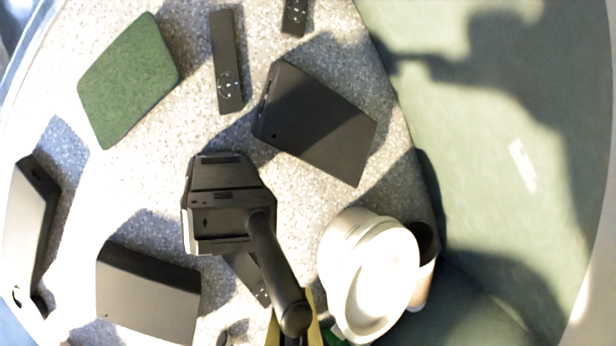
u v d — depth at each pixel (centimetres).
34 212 19.2
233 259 29.4
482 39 13.8
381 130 31.5
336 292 26.1
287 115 24.2
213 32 23.3
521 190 16.4
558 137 9.6
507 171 17.6
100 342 28.4
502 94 14.4
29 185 18.4
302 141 25.1
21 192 18.2
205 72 24.9
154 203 26.6
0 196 19.9
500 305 27.8
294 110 24.2
